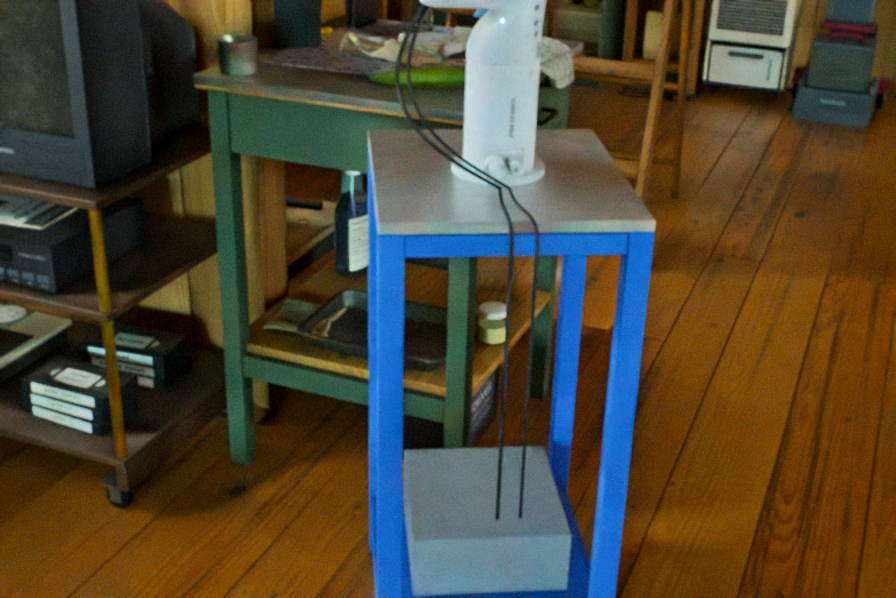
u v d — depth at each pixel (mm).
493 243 1429
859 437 2463
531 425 2472
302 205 2882
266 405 2506
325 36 2261
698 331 2899
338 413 2497
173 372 2326
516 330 2289
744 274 3228
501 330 2219
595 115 4620
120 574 1995
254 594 1957
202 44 2219
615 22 5019
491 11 1488
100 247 1911
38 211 2114
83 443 2125
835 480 2313
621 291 1482
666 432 2461
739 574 2038
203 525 2126
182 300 2483
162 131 2103
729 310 3014
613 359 1531
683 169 4041
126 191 1937
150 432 2165
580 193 1515
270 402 2505
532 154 1563
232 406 2255
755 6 4703
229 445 2371
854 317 2996
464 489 1810
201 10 2191
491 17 1481
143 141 2005
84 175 1903
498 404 2549
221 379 2353
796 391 2637
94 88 1859
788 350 2818
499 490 1547
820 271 3260
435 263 2706
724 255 3350
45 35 1837
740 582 2019
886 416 2545
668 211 3662
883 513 2215
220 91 1987
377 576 1641
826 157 4203
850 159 4189
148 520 2135
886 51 4908
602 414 2522
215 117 2011
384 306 1449
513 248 1401
